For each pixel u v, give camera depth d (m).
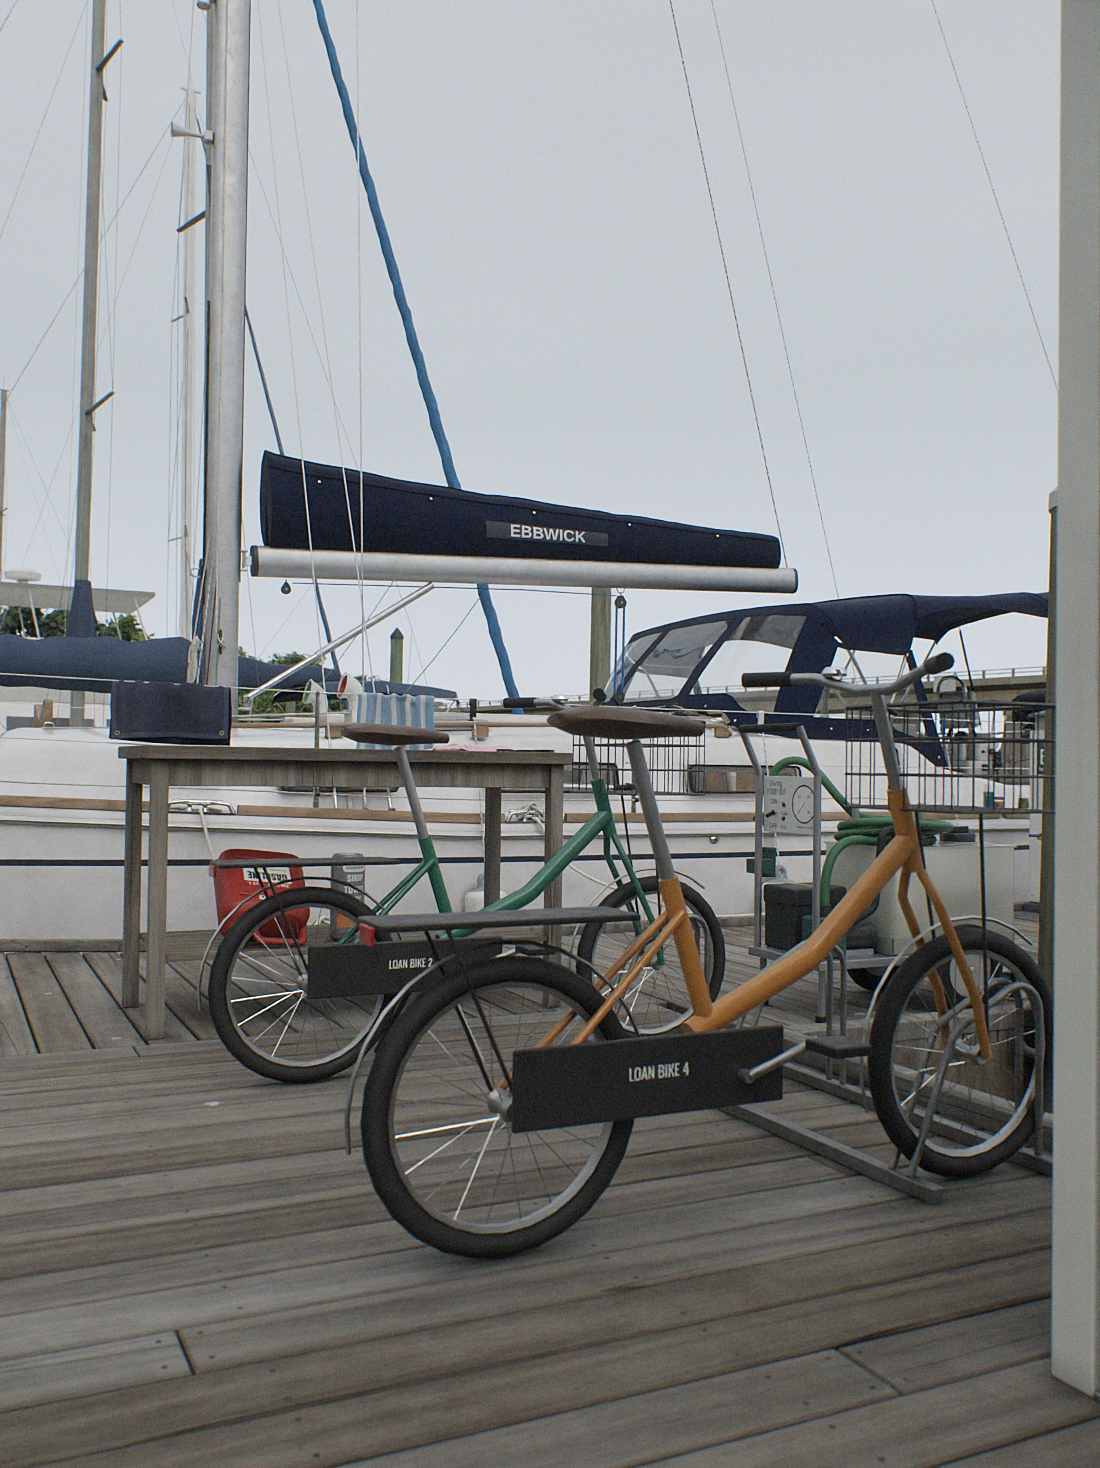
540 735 7.123
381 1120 1.973
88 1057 3.437
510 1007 4.226
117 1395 1.614
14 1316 1.838
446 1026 3.906
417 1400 1.611
